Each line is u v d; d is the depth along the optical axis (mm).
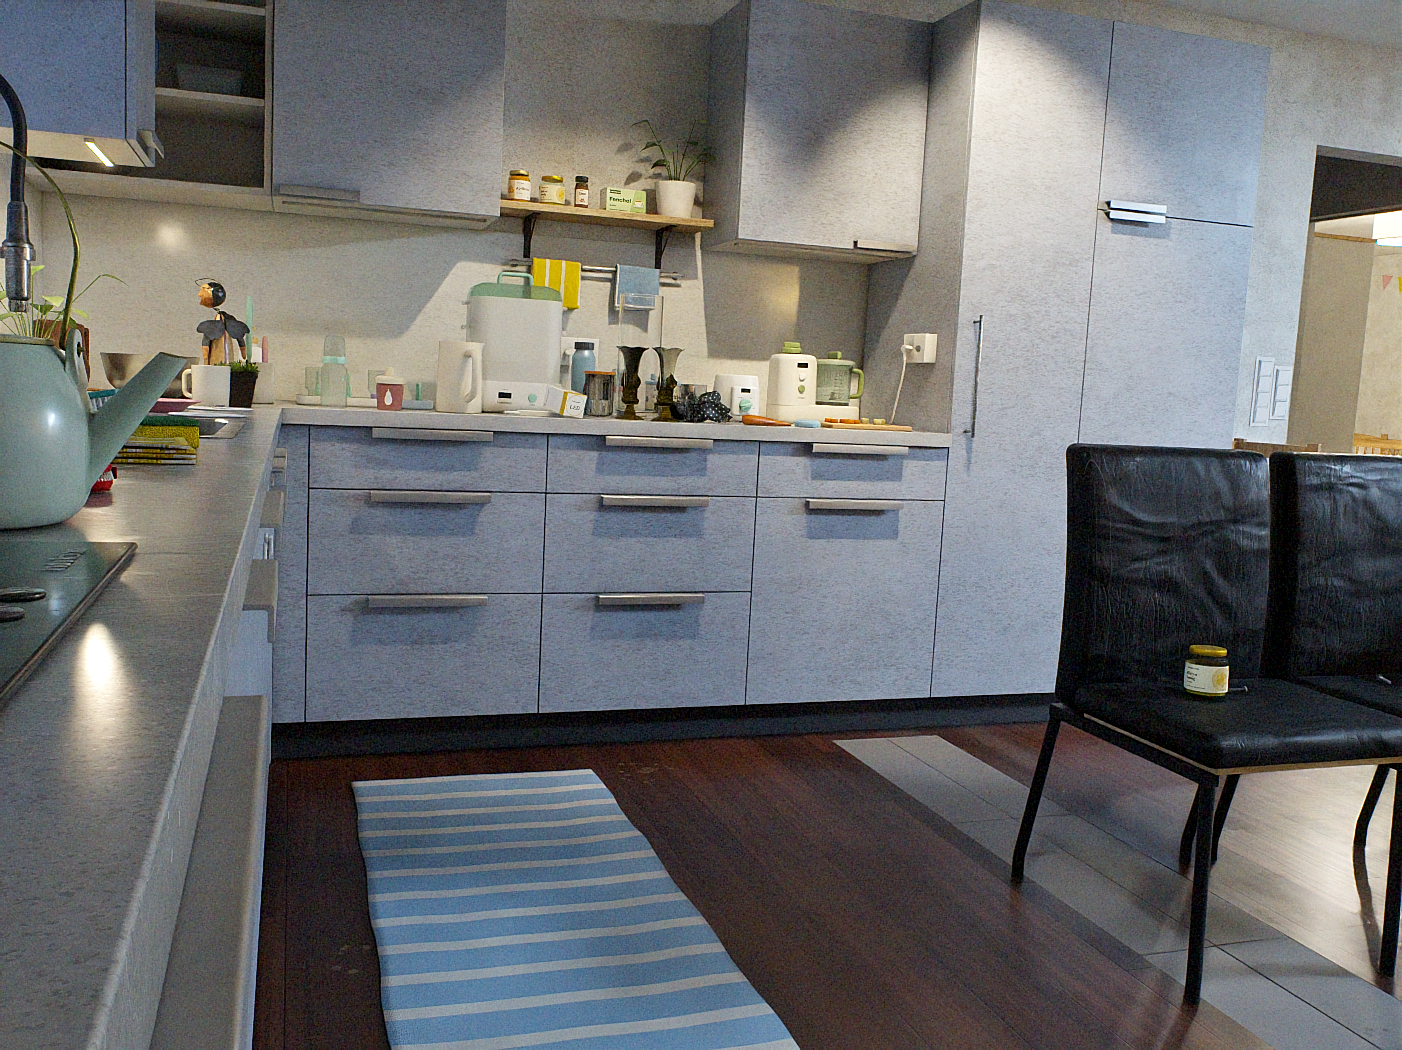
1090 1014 2002
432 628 3121
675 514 3295
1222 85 3688
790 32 3512
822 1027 1918
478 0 3227
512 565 3168
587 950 2126
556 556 3203
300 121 3124
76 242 692
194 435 1373
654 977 2040
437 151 3240
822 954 2168
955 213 3517
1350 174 5852
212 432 2089
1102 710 2254
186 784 321
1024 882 2539
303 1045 1794
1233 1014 2028
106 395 2128
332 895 2310
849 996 2022
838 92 3581
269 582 790
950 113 3551
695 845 2653
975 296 3506
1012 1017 1979
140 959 224
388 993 1936
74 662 392
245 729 469
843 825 2822
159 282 3377
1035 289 3567
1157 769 3385
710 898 2382
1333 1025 2008
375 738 3174
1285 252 4602
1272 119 4510
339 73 3139
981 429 3566
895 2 3978
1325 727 2088
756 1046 1835
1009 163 3489
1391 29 4426
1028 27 3456
